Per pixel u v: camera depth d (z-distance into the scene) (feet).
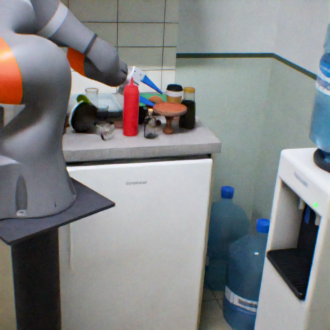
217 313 8.124
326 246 5.067
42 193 4.639
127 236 6.409
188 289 6.973
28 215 4.624
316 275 5.188
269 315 6.179
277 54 8.035
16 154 4.519
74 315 6.678
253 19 7.870
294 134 7.683
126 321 6.926
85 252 6.350
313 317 5.408
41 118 4.506
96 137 6.156
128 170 6.058
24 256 4.993
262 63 8.191
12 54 4.214
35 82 4.299
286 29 7.727
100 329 6.871
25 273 5.069
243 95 8.327
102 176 6.006
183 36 7.705
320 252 5.083
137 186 6.170
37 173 4.591
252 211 9.246
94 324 6.814
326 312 5.427
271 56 8.182
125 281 6.667
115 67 5.885
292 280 5.700
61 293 6.497
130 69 6.304
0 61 4.189
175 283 6.879
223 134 8.515
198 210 6.517
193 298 7.056
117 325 6.915
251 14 7.831
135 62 7.653
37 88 4.337
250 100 8.393
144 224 6.401
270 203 8.558
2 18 4.519
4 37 4.307
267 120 8.485
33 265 5.030
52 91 4.419
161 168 6.155
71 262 6.187
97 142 6.019
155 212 6.373
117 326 6.922
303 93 7.376
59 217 4.688
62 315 6.632
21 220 4.608
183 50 7.789
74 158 5.833
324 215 4.943
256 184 9.024
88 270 6.462
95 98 7.442
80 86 7.590
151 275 6.731
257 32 7.968
